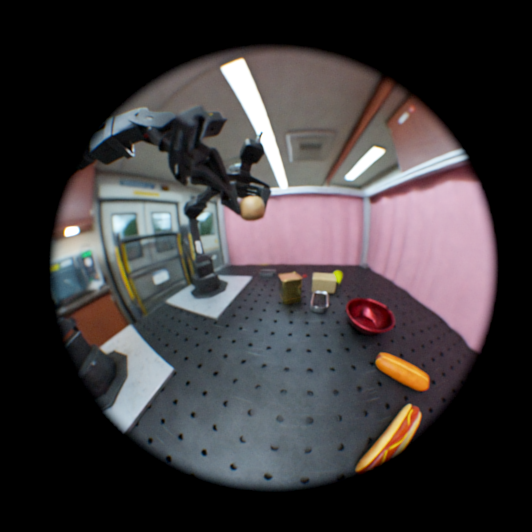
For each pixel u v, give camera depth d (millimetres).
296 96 248
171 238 1259
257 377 169
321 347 228
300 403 113
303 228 838
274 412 100
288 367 190
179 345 218
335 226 776
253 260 1007
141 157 376
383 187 393
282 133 675
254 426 75
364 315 296
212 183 134
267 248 950
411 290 317
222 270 886
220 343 251
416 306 241
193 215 442
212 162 118
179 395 96
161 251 1115
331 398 109
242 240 961
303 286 563
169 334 245
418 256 284
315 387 138
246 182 218
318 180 1801
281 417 95
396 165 554
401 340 161
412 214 277
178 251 1412
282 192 718
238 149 876
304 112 394
